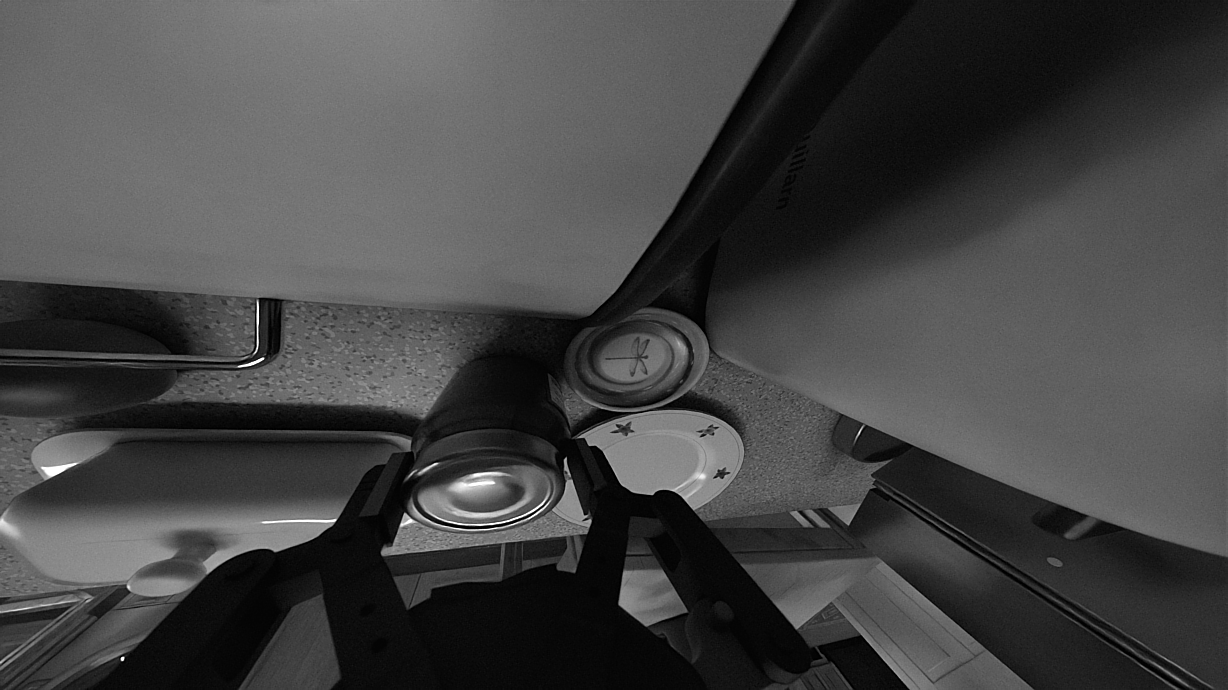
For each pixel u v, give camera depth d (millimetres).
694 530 100
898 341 93
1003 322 72
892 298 93
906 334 91
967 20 76
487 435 113
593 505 118
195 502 147
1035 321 68
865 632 1836
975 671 1364
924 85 84
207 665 61
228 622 65
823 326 116
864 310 101
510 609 73
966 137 77
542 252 67
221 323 159
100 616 1198
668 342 207
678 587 98
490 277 78
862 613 1824
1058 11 63
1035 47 66
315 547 82
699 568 88
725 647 74
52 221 55
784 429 290
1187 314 52
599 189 51
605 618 69
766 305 142
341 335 173
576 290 87
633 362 210
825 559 380
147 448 168
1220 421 51
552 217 56
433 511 115
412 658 58
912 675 1586
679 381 217
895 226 92
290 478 165
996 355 74
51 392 120
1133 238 56
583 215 56
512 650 65
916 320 88
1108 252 59
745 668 71
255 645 73
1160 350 55
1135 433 59
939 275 82
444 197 51
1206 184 50
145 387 141
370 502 99
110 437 165
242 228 58
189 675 57
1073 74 62
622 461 258
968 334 78
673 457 268
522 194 51
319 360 177
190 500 147
